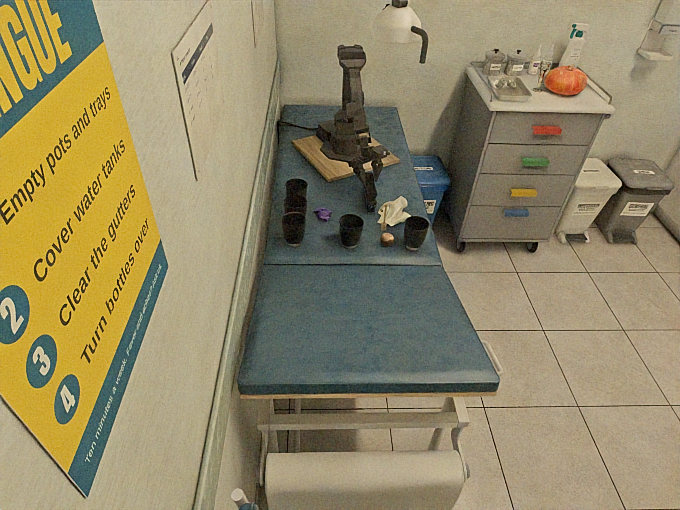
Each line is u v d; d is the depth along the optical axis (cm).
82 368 39.7
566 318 232.3
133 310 50.8
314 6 217.5
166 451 63.1
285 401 192.1
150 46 56.1
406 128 260.9
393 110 243.8
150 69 56.2
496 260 263.0
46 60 34.2
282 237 162.7
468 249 269.2
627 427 189.3
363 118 167.6
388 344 116.1
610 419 191.7
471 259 262.8
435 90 246.8
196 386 78.8
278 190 184.4
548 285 249.5
